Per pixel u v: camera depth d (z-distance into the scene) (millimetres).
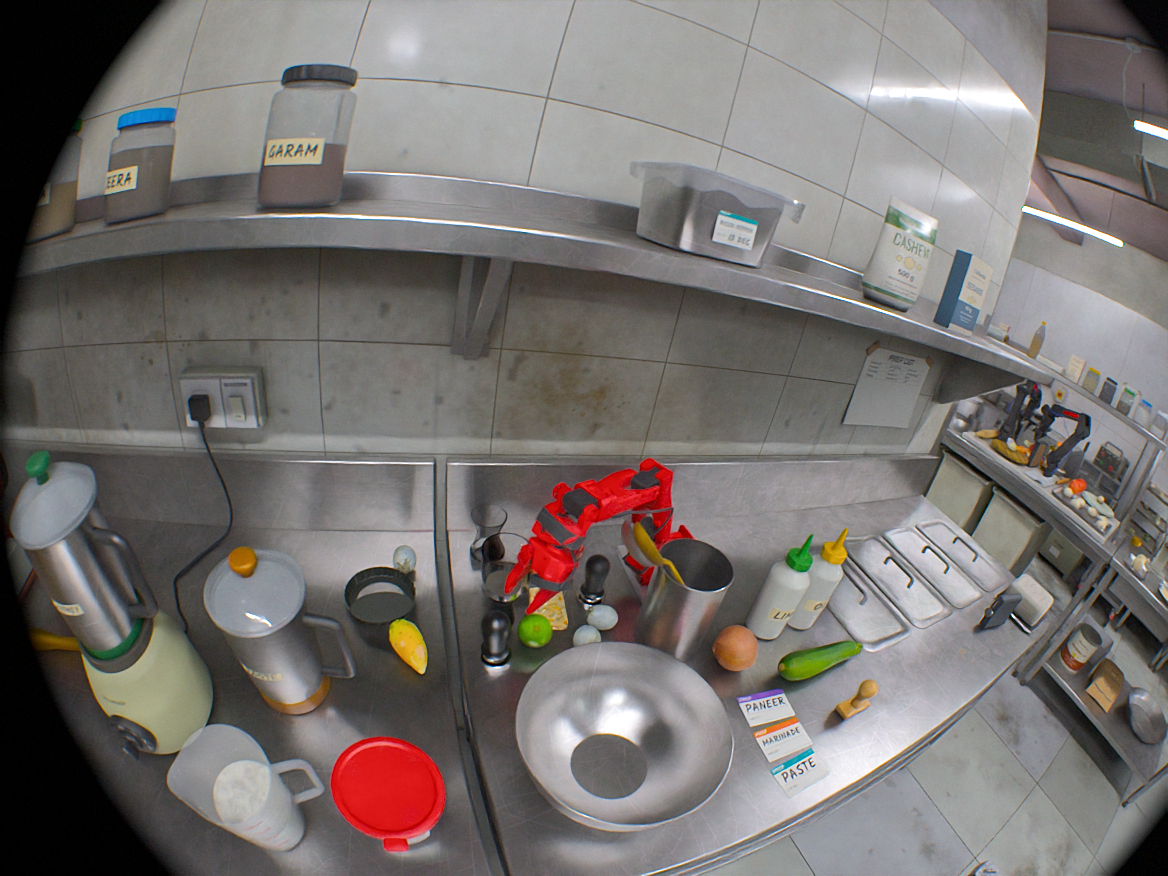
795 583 727
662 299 812
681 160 696
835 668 743
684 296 824
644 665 586
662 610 659
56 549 169
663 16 554
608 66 577
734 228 536
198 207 364
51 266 177
